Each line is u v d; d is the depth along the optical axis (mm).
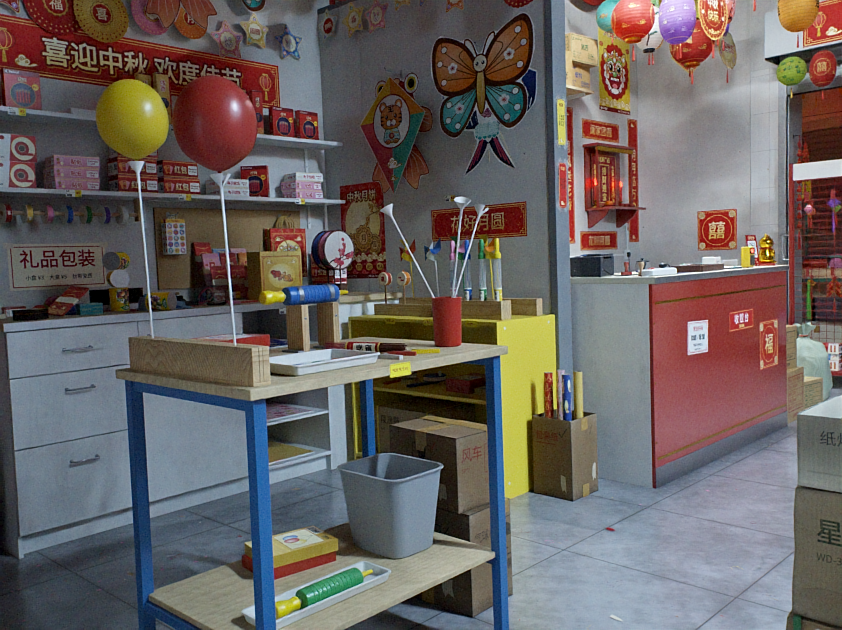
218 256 4075
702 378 3769
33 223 3483
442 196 4018
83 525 3121
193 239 4020
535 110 3590
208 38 4078
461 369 4002
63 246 3572
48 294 3534
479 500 2339
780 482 3496
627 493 3406
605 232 6886
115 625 2340
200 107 1502
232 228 4182
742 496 3317
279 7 4388
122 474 3169
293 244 4382
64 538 3070
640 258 7329
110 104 1732
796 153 6496
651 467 3467
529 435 3475
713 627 2191
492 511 2101
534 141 3606
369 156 4368
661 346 3471
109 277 3292
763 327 4290
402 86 4092
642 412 3477
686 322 3638
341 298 3949
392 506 2044
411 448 2417
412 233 4184
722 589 2429
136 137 1750
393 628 2245
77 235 3619
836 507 1287
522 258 3701
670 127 7038
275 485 3725
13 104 3305
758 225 6577
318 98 4595
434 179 4047
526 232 3669
